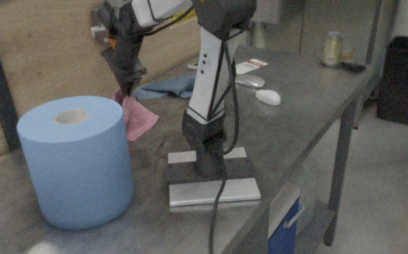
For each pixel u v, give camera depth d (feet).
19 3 3.177
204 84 2.529
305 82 4.458
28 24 3.278
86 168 2.348
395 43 9.421
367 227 6.450
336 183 5.542
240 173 2.885
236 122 2.220
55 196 2.427
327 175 7.659
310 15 10.534
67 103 2.670
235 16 2.200
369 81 9.796
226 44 2.202
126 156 2.599
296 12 9.776
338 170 5.436
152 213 2.652
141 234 2.490
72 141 2.240
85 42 3.790
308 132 3.505
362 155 8.214
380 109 9.383
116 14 2.906
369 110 9.906
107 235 2.495
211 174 2.839
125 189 2.637
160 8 2.544
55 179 2.357
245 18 2.297
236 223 2.544
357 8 9.838
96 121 2.435
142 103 4.135
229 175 2.868
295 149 3.273
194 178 2.850
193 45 5.275
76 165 2.317
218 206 2.689
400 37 9.360
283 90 4.296
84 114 2.584
